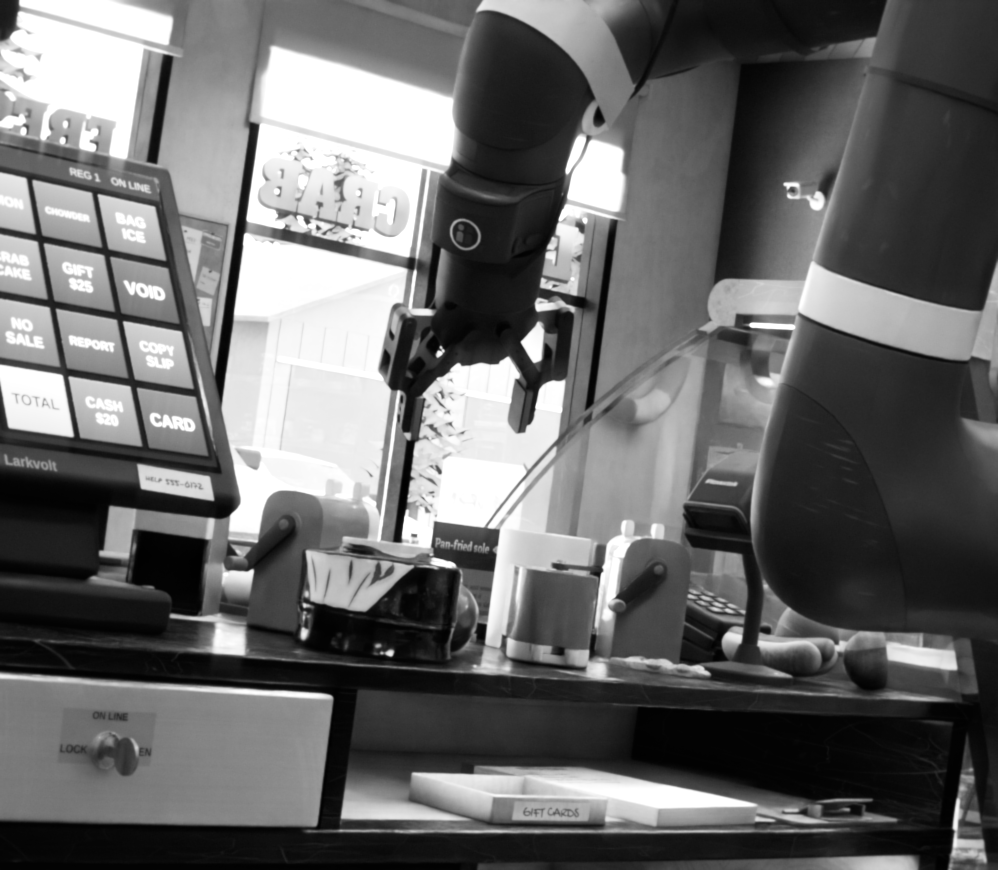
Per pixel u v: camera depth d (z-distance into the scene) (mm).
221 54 7643
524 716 2233
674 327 9246
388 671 1593
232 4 7658
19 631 1434
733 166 9383
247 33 7710
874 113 1325
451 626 1683
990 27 1289
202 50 7589
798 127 9155
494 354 1697
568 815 1758
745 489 1941
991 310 2150
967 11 1292
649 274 9126
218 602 1891
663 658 2036
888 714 1987
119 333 1635
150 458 1601
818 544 1348
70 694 1405
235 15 7670
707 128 9302
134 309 1657
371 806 1717
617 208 8950
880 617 1375
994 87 1294
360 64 8037
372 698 2099
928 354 1324
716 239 9382
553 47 1547
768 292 2318
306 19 7860
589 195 8841
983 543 1367
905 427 1331
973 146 1300
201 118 7607
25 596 1498
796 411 1351
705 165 9308
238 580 1955
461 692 1641
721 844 1847
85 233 1660
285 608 1776
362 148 8049
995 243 1331
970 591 1377
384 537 8343
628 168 8986
